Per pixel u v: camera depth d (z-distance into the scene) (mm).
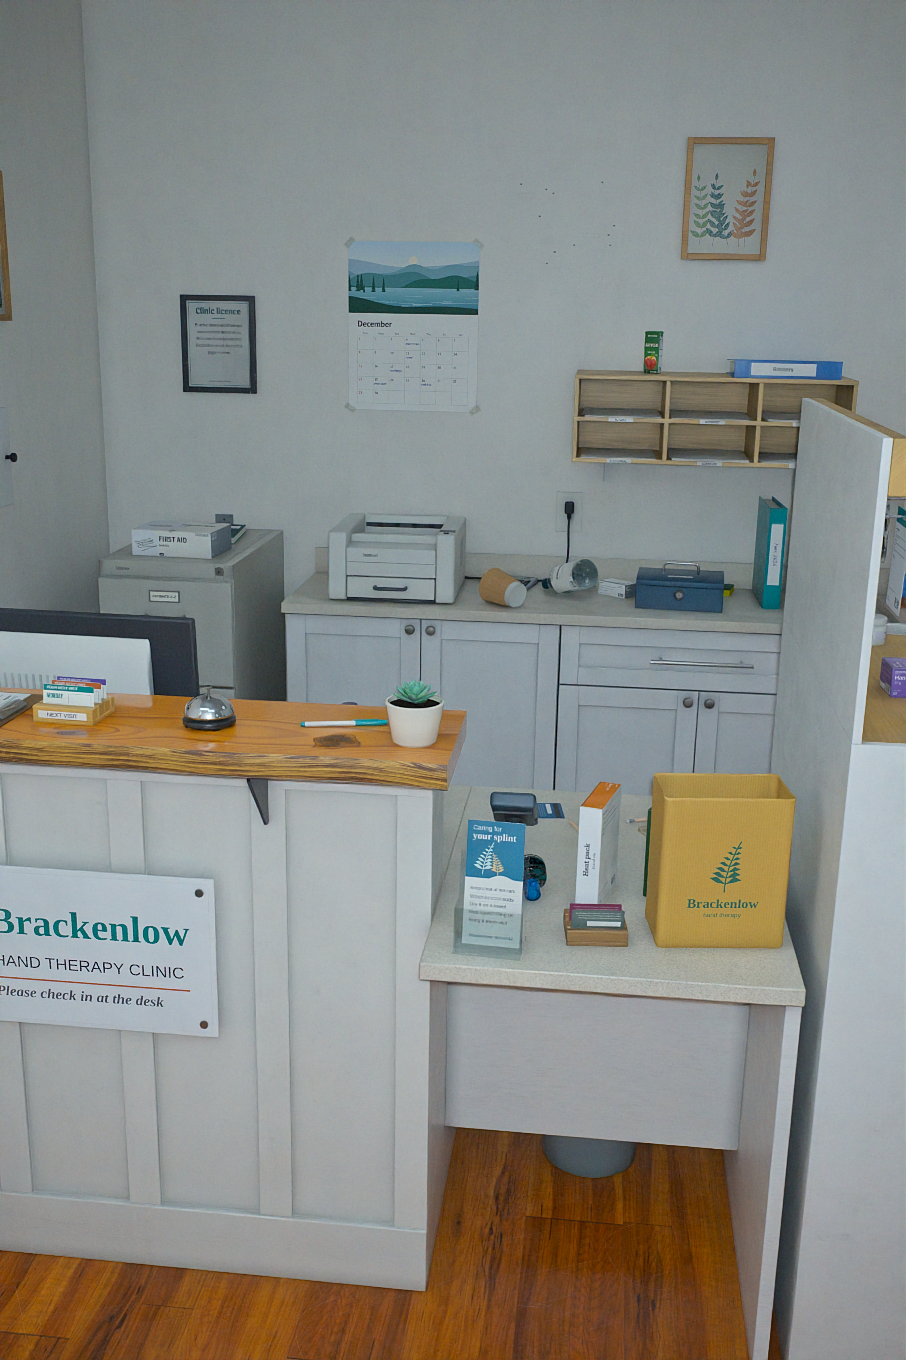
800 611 2506
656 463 3841
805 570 2469
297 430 4240
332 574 3904
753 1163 2381
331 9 3900
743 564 4175
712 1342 2354
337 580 3907
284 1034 2356
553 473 4182
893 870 1994
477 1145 2892
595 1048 2601
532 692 3896
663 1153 2876
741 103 3840
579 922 2190
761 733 3849
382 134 3975
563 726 3905
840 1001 2060
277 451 4265
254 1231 2469
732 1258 2562
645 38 3824
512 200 3982
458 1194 2732
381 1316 2401
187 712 2173
